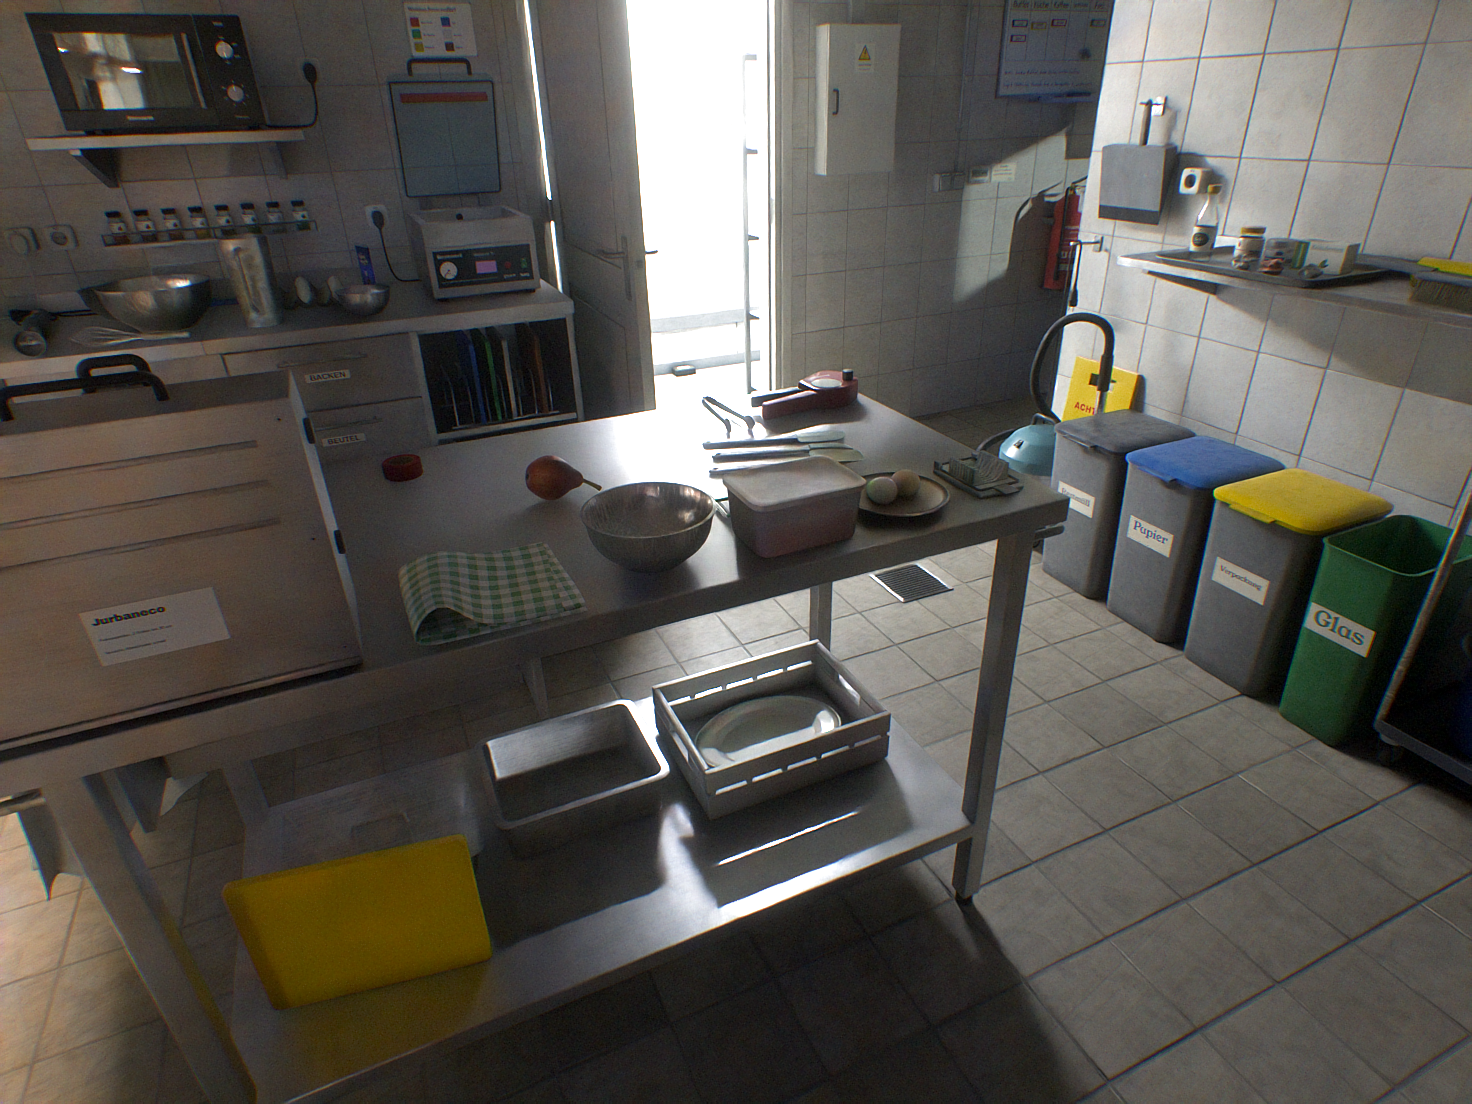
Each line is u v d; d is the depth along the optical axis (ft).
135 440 2.478
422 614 3.155
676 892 4.827
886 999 5.049
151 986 3.315
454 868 4.127
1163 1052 4.738
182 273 9.240
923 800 5.412
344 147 9.372
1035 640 8.339
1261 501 6.992
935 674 7.887
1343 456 7.628
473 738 7.244
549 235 10.640
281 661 2.935
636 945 4.528
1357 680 6.547
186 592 2.710
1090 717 7.290
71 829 2.928
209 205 9.089
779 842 5.134
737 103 15.261
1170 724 7.192
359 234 9.781
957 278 13.460
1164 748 6.921
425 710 3.783
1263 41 7.484
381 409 8.542
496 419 9.268
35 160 8.363
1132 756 6.846
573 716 5.723
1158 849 6.000
